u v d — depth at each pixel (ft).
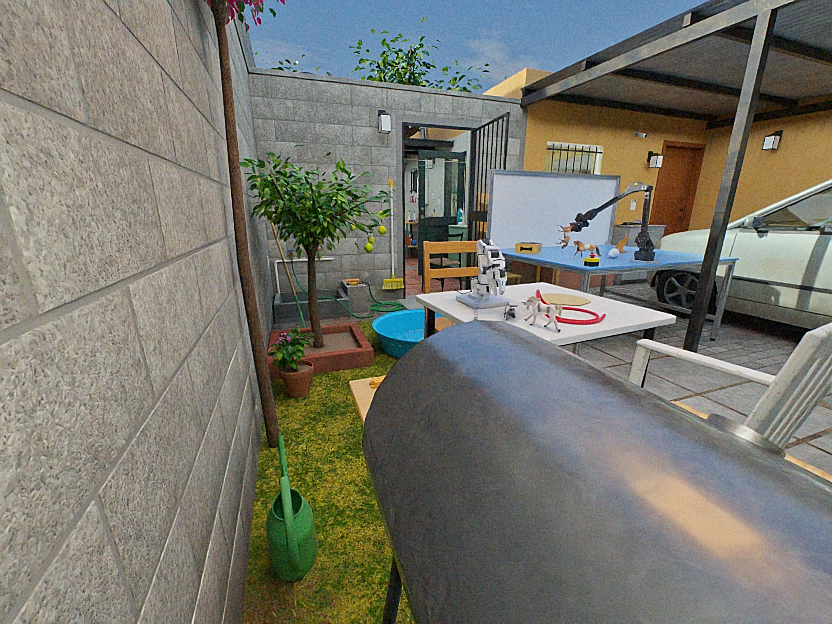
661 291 12.869
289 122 11.901
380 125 12.451
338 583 3.526
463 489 1.010
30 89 1.122
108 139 1.636
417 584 1.057
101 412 1.348
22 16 1.112
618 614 0.619
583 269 7.808
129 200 1.778
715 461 0.795
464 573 0.874
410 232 29.185
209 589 2.383
